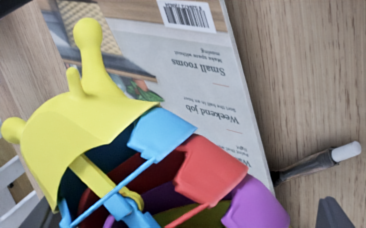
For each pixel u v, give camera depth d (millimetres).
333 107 384
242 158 445
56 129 92
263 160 431
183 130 96
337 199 438
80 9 463
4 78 635
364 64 348
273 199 98
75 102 93
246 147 433
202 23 381
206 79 415
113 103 96
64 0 470
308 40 362
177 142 93
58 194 99
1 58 611
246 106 404
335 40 349
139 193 116
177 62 424
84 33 102
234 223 90
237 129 427
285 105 409
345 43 346
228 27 370
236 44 400
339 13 336
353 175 412
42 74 580
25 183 2942
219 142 452
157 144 91
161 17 405
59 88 577
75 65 524
